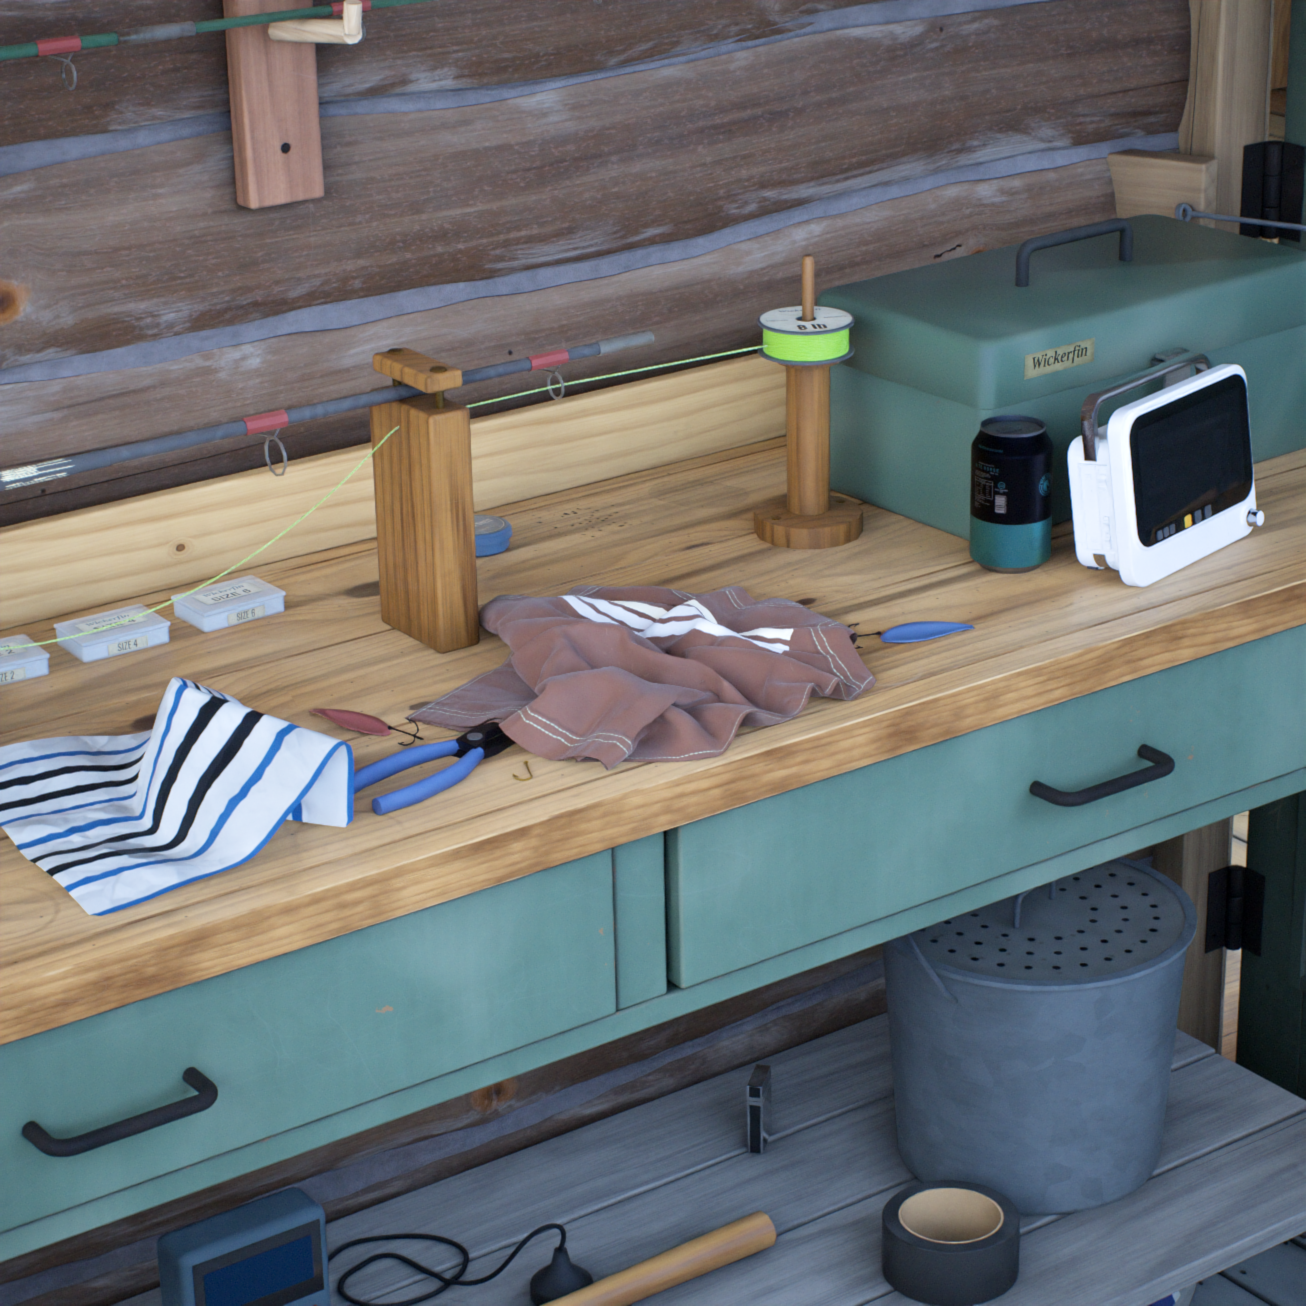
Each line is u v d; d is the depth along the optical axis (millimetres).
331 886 1849
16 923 1811
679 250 2537
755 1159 2640
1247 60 2777
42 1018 1760
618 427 2496
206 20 2223
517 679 2125
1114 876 2625
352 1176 2615
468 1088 1981
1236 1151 2635
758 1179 2611
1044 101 2703
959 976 2469
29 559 2228
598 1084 2747
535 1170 2631
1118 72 2742
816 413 2339
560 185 2437
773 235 2586
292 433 2362
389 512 2186
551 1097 2718
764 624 2175
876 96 2595
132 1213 1860
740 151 2530
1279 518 2393
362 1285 2479
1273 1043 3102
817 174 2587
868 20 2578
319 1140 1925
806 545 2352
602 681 2022
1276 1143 2646
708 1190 2596
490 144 2393
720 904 2049
